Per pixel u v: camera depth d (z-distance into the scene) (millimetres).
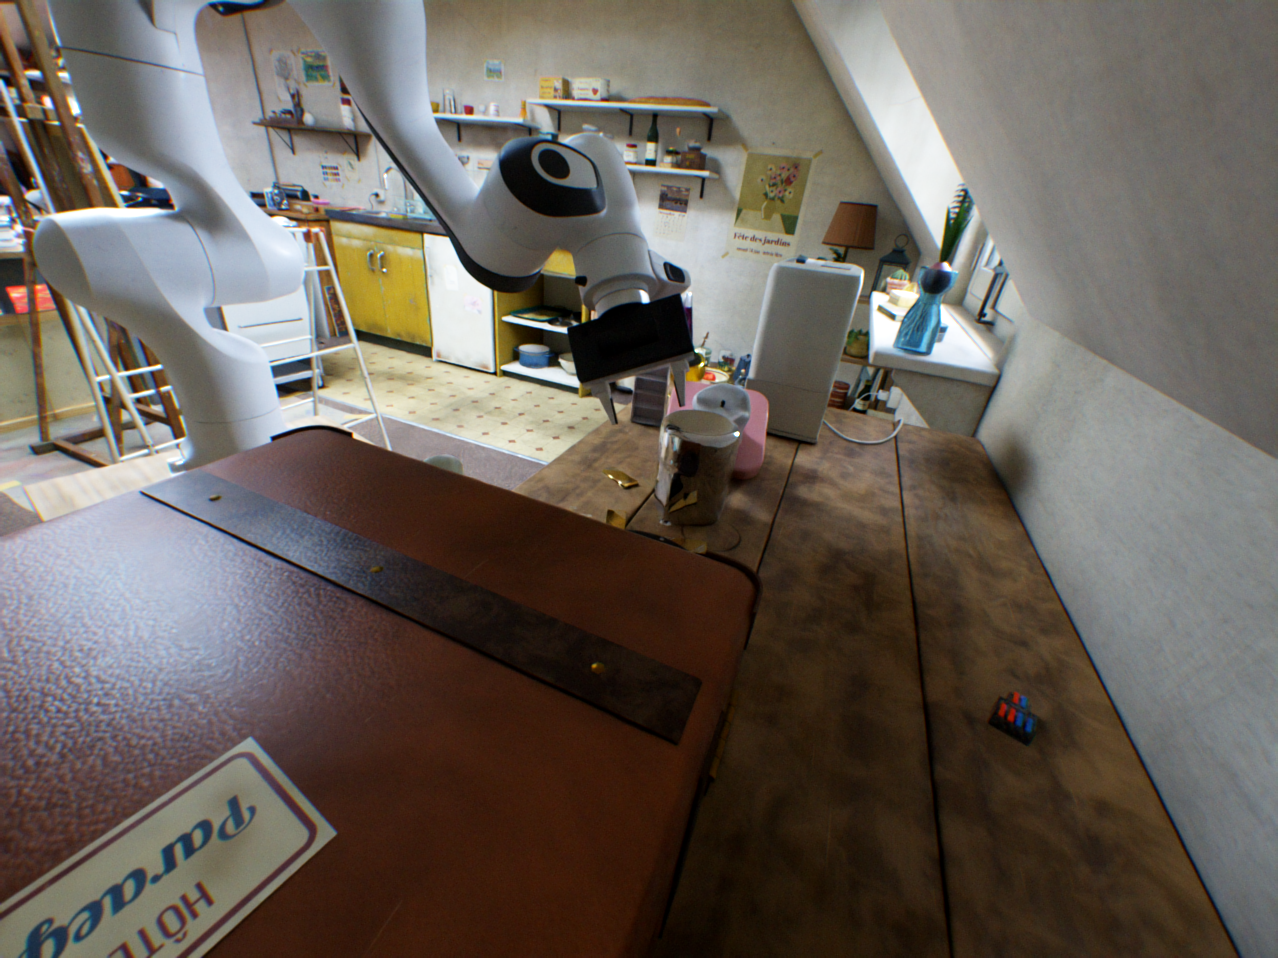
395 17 460
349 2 436
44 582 218
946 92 652
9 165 1823
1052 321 720
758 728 359
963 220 866
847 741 357
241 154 4297
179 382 641
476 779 164
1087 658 452
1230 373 334
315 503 288
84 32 474
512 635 215
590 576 256
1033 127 441
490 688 194
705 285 3248
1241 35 200
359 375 3249
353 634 210
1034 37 360
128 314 569
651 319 537
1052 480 620
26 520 1732
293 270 682
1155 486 438
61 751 159
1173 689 362
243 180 4405
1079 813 327
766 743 349
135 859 136
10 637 193
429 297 3447
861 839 301
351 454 341
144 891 131
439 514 290
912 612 484
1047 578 553
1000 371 921
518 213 493
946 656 437
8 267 2028
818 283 715
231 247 613
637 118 3014
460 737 175
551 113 3192
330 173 4021
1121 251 398
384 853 143
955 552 581
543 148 487
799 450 793
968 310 1579
